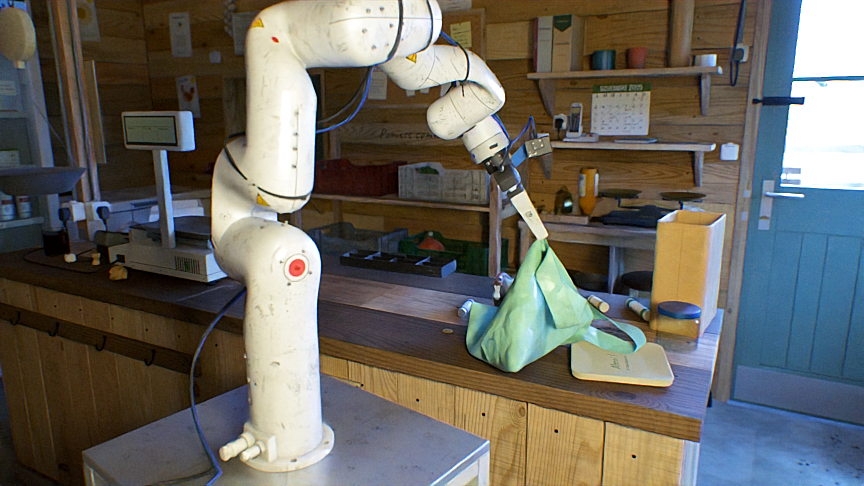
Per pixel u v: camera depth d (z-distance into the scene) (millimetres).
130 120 1682
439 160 3384
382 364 1244
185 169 4433
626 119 2842
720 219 1312
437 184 2984
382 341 1283
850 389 2606
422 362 1193
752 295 2726
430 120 1037
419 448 816
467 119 1025
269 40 716
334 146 3663
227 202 797
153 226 1862
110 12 4124
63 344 1900
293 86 702
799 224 2582
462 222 3387
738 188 2671
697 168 2614
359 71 3531
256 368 756
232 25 3844
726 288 2777
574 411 1052
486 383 1130
